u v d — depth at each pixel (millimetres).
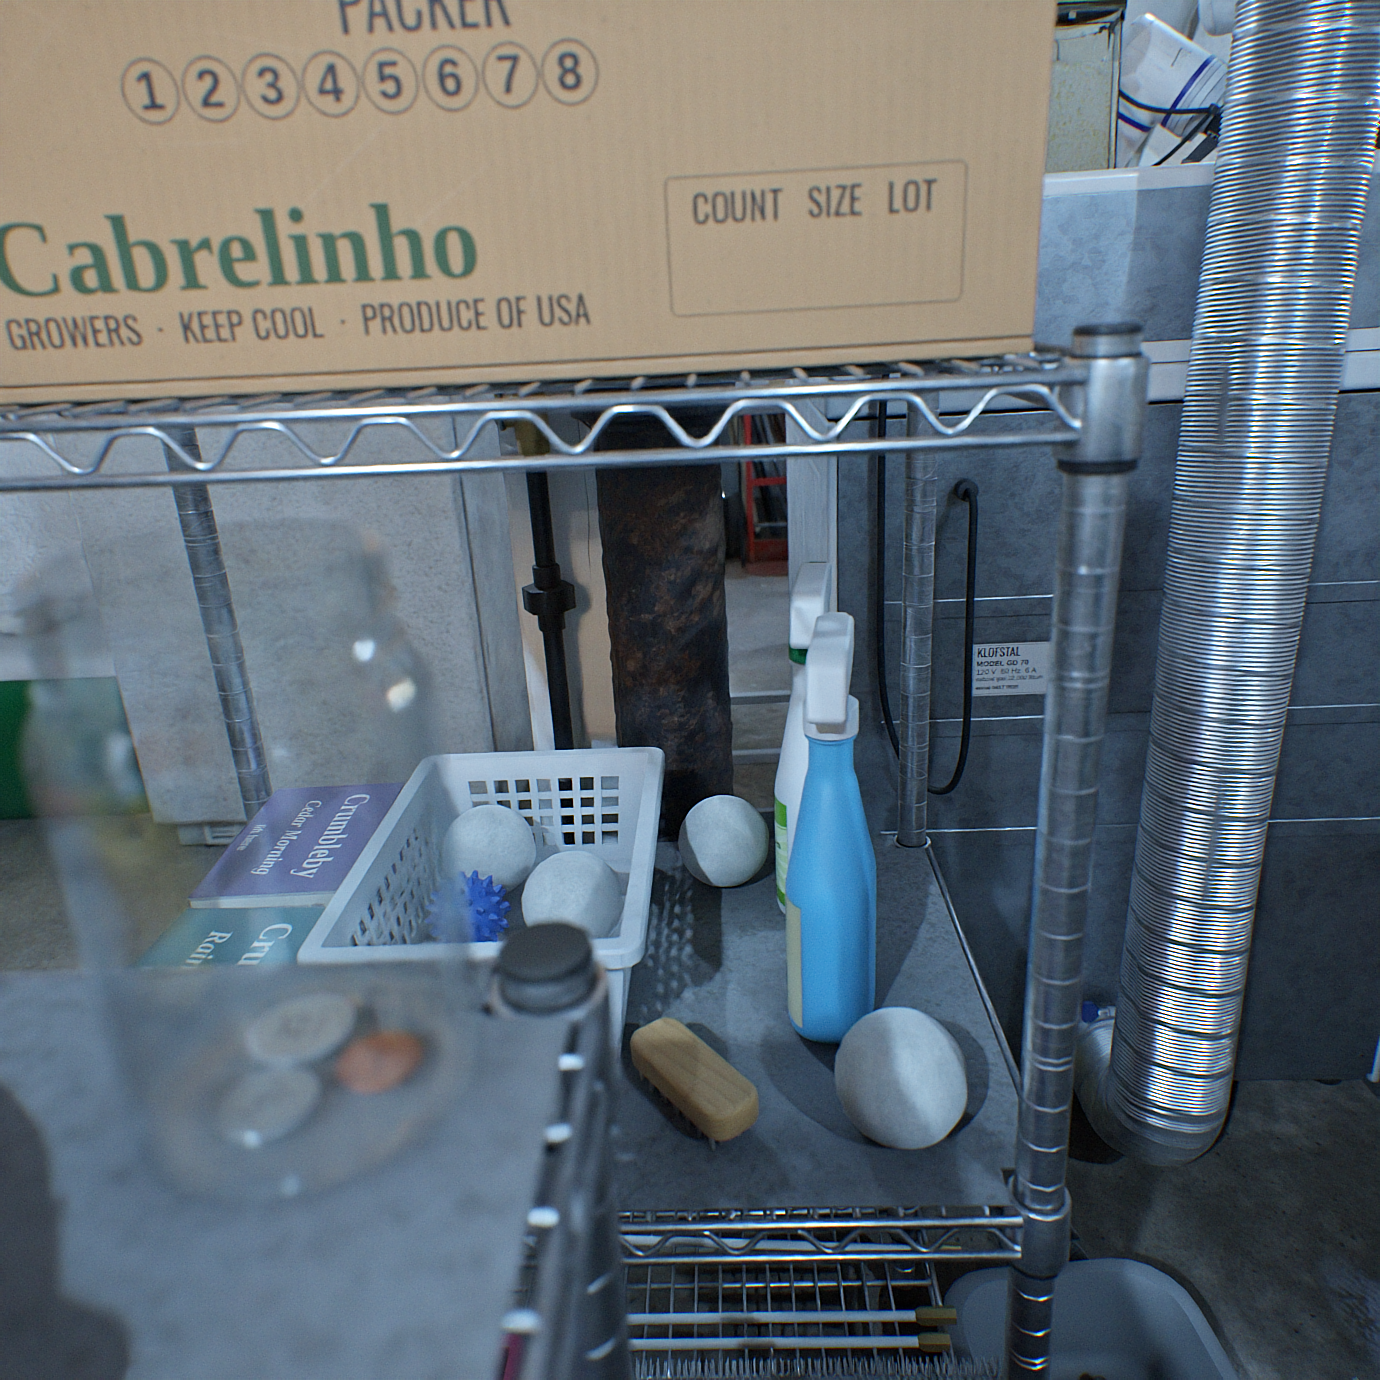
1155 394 1051
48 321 444
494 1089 242
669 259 436
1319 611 1124
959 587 1124
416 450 1753
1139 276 1012
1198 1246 1154
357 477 427
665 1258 570
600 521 954
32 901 1972
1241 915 1025
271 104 416
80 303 442
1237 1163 1257
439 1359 182
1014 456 1075
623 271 438
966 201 429
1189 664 977
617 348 448
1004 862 1238
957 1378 884
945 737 1185
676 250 435
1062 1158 544
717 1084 602
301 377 453
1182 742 995
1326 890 1241
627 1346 326
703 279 439
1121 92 1512
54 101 417
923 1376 885
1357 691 1154
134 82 414
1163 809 1026
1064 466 427
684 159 423
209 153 423
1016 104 417
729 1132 585
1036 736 1182
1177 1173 1246
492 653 2010
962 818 1220
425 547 1810
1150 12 3138
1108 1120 1154
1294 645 958
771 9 406
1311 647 1138
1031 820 1218
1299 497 913
